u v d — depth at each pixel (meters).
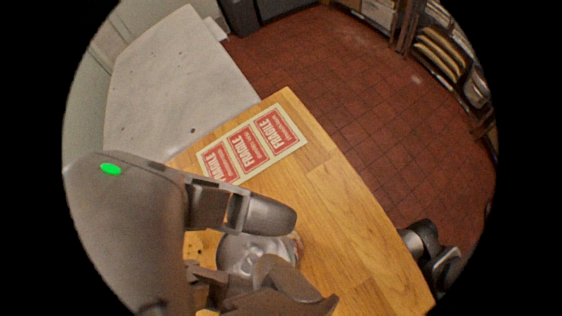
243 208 0.100
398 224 0.967
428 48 1.114
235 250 0.144
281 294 0.053
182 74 0.487
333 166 0.268
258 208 0.101
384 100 1.280
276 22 1.857
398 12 1.087
